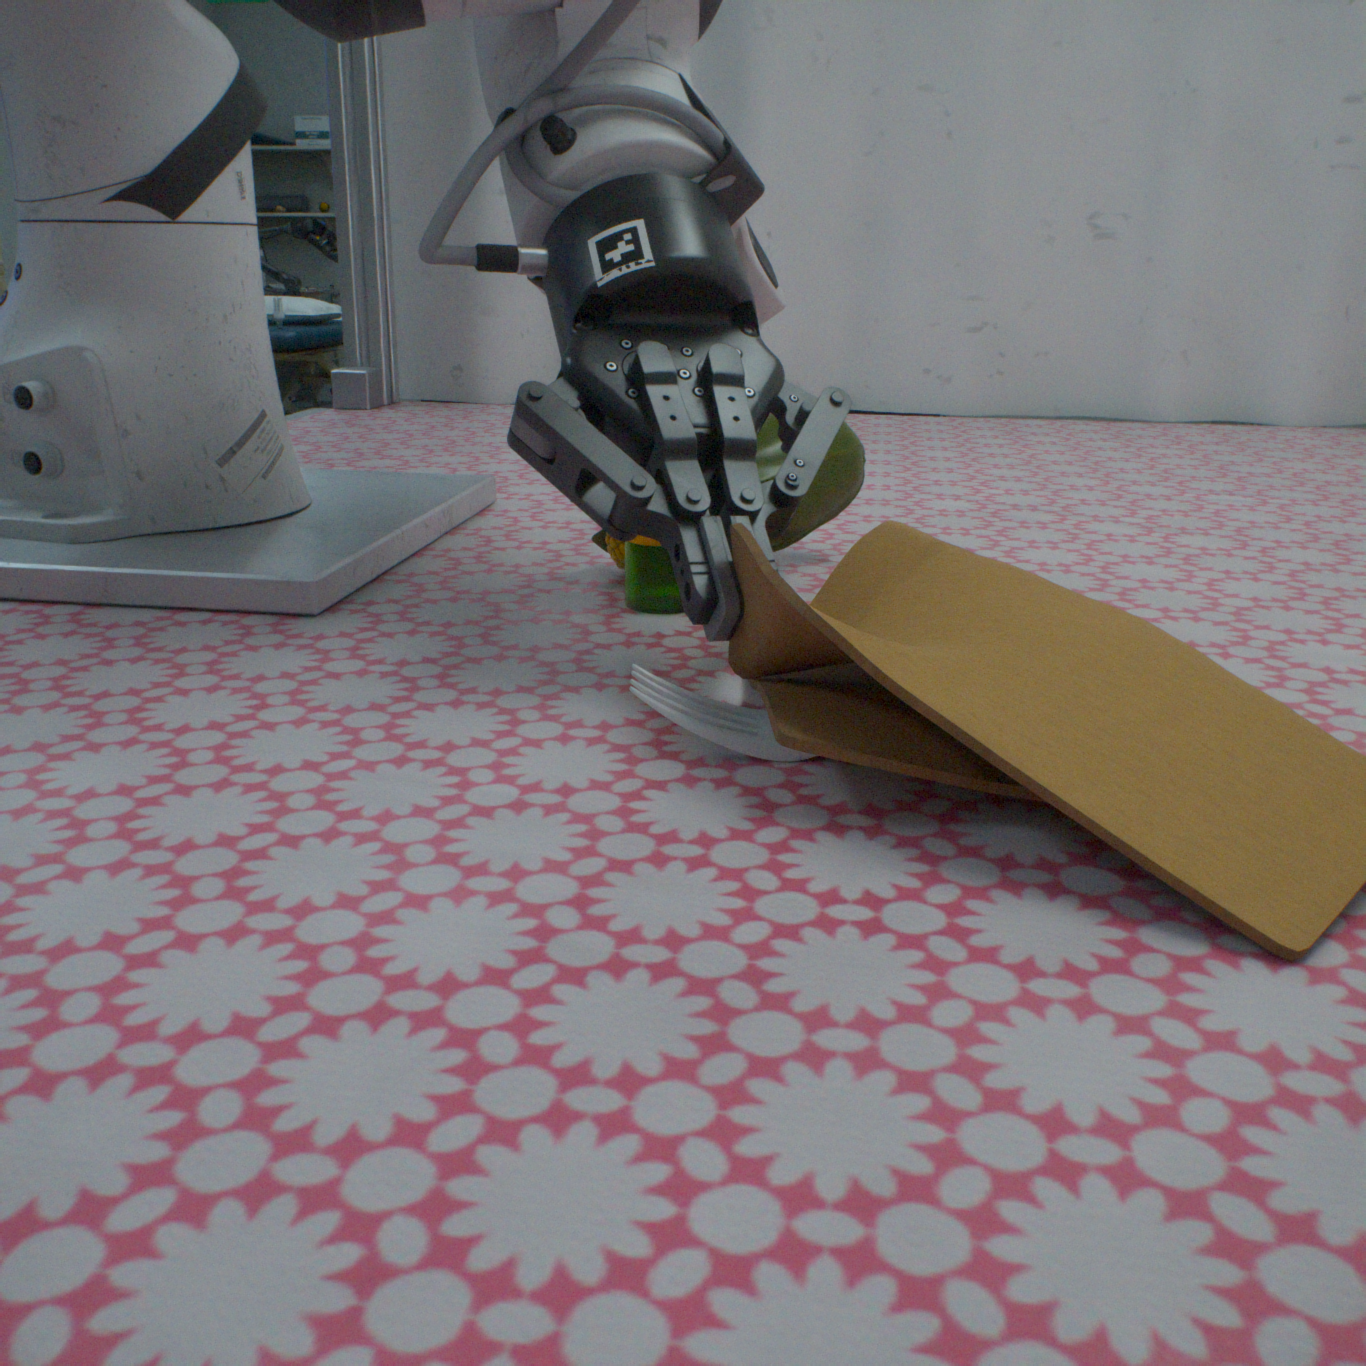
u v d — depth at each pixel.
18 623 0.558
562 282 0.492
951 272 1.254
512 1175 0.231
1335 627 0.574
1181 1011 0.283
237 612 0.578
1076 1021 0.279
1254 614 0.593
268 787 0.393
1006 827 0.372
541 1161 0.234
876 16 1.211
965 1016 0.280
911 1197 0.226
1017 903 0.329
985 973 0.297
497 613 0.581
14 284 0.643
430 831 0.365
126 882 0.334
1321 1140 0.242
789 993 0.288
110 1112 0.246
